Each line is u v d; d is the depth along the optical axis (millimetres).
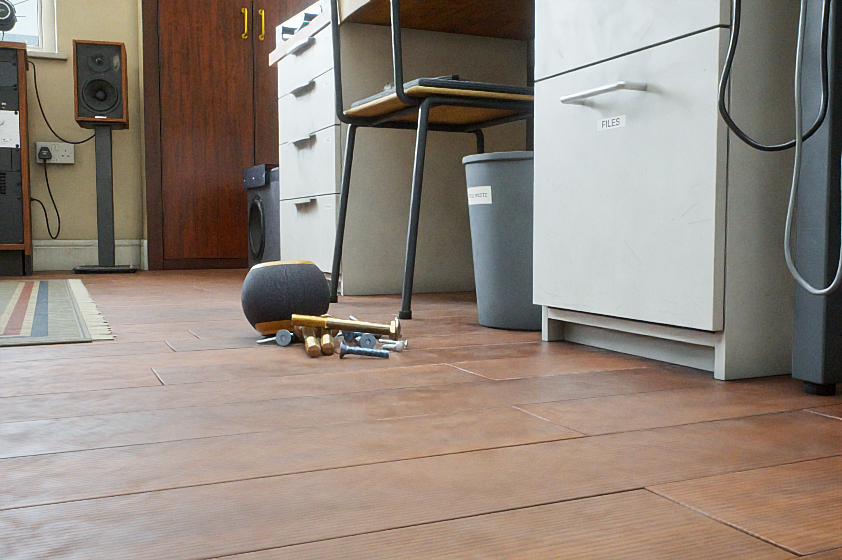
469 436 686
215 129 3590
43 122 3501
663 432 700
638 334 1115
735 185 923
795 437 682
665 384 914
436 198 2238
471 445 658
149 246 3508
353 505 516
